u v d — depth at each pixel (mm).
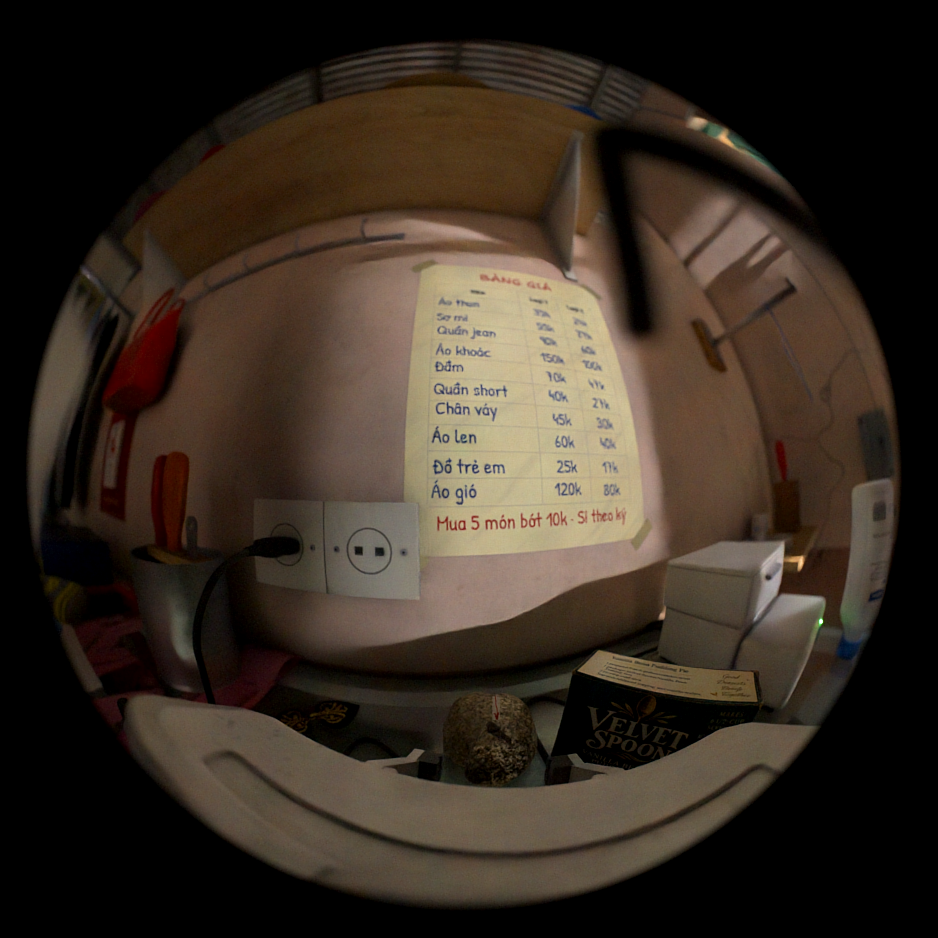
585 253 355
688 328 365
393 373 263
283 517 193
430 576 235
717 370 358
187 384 227
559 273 326
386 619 223
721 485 302
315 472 238
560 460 267
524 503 256
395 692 182
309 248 287
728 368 375
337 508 201
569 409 279
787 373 230
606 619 245
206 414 228
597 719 75
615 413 287
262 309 261
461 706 125
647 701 61
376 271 288
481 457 258
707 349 346
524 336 290
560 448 270
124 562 147
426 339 274
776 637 51
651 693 62
